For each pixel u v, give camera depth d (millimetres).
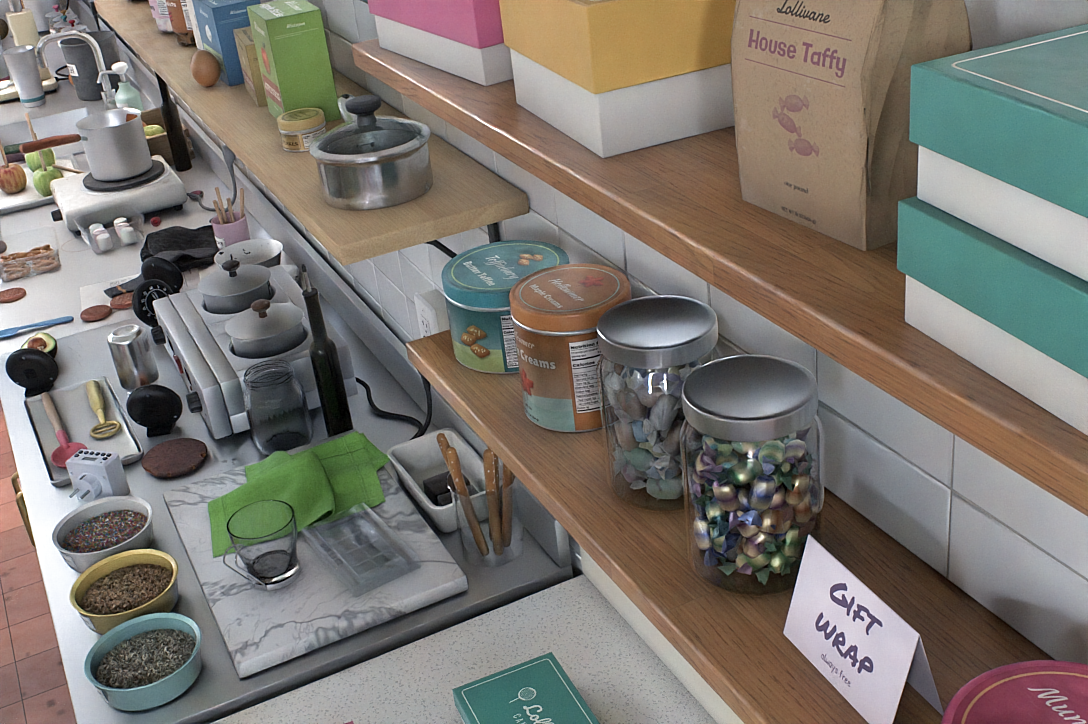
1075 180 484
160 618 1591
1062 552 816
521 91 979
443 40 1083
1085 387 509
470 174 1522
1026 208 519
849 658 842
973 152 537
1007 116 511
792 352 1039
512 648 1533
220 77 2029
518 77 977
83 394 2222
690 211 768
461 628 1575
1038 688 749
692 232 740
